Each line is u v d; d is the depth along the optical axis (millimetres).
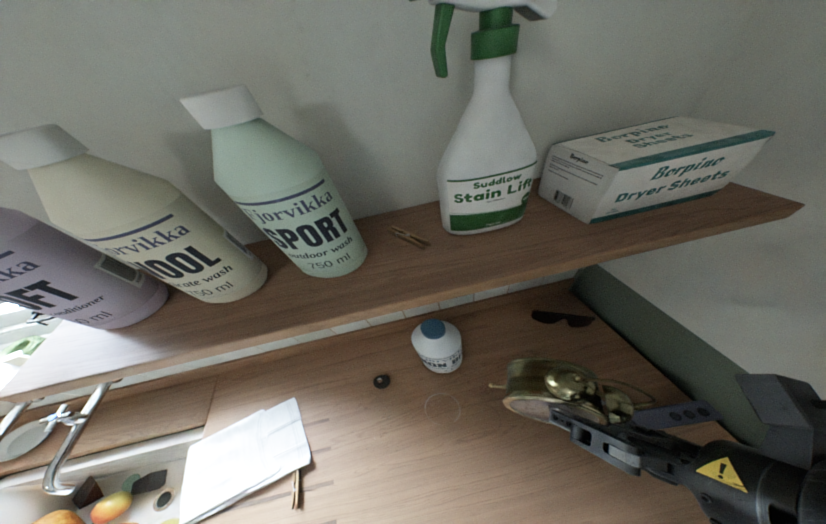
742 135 264
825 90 280
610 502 459
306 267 296
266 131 193
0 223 214
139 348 282
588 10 263
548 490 483
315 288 310
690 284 491
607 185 272
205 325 292
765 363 429
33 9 193
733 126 282
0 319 651
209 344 271
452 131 335
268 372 755
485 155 250
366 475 541
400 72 272
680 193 305
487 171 260
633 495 461
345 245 282
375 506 503
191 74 239
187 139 281
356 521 491
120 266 294
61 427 726
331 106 284
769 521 158
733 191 325
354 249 297
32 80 221
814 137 298
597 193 287
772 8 290
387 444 576
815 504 144
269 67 247
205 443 624
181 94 249
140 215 206
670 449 221
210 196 338
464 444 555
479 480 508
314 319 275
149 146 278
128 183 202
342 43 244
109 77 230
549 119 350
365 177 363
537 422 564
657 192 294
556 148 317
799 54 286
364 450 575
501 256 302
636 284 604
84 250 265
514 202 305
